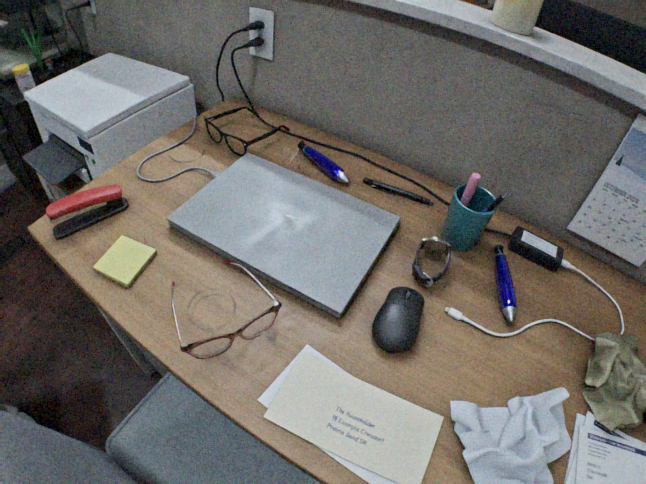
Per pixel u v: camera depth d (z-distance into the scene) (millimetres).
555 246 637
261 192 661
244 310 527
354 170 770
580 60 491
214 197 641
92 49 1174
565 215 662
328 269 559
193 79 989
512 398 467
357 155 801
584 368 502
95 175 831
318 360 483
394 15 611
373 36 657
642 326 562
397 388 469
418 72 657
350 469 394
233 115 879
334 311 523
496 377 488
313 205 650
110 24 1032
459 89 635
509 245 652
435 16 558
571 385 483
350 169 771
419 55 635
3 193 1644
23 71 929
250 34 790
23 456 280
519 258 647
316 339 508
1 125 1199
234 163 710
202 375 455
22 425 347
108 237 589
